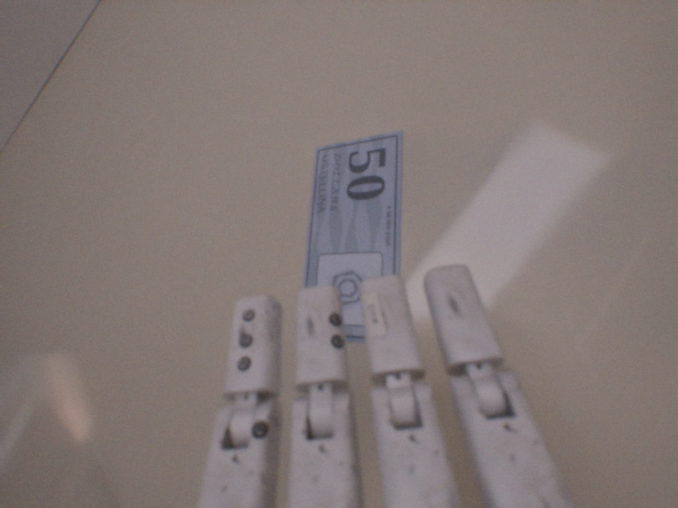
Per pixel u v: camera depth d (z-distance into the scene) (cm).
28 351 33.4
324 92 24.9
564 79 17.7
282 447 19.3
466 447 7.4
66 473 26.6
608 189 15.6
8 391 33.1
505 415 7.5
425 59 21.8
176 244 27.8
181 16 37.2
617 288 14.5
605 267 14.9
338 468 6.8
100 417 26.5
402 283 9.7
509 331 15.9
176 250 27.6
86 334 30.0
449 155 19.4
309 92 25.6
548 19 18.9
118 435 25.2
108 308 29.6
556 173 16.7
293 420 7.7
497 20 20.3
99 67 43.1
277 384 9.0
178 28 36.8
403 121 21.4
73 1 46.8
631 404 13.4
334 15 26.6
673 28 16.1
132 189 32.7
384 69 23.1
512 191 17.4
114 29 44.0
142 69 38.0
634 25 16.9
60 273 34.5
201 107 31.2
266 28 30.0
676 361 13.2
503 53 19.6
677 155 14.8
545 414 14.5
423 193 19.5
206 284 25.2
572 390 14.3
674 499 12.3
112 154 36.1
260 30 30.3
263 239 23.9
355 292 19.7
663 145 15.1
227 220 26.0
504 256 16.8
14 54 45.7
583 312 14.8
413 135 20.8
